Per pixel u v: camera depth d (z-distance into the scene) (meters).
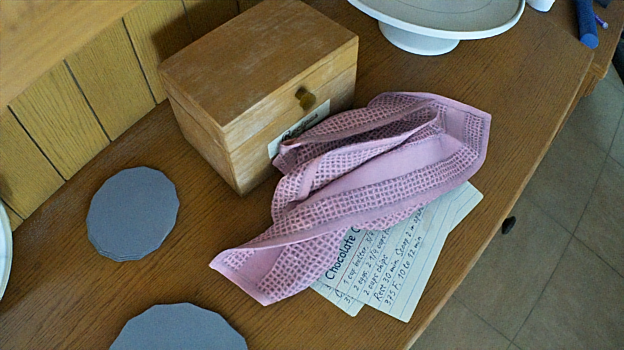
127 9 0.133
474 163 0.505
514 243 1.303
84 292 0.438
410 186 0.467
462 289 1.237
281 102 0.427
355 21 0.651
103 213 0.484
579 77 0.586
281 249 0.445
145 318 0.416
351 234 0.466
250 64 0.430
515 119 0.543
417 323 0.413
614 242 1.269
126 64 0.490
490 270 1.262
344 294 0.433
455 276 0.437
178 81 0.423
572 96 0.566
